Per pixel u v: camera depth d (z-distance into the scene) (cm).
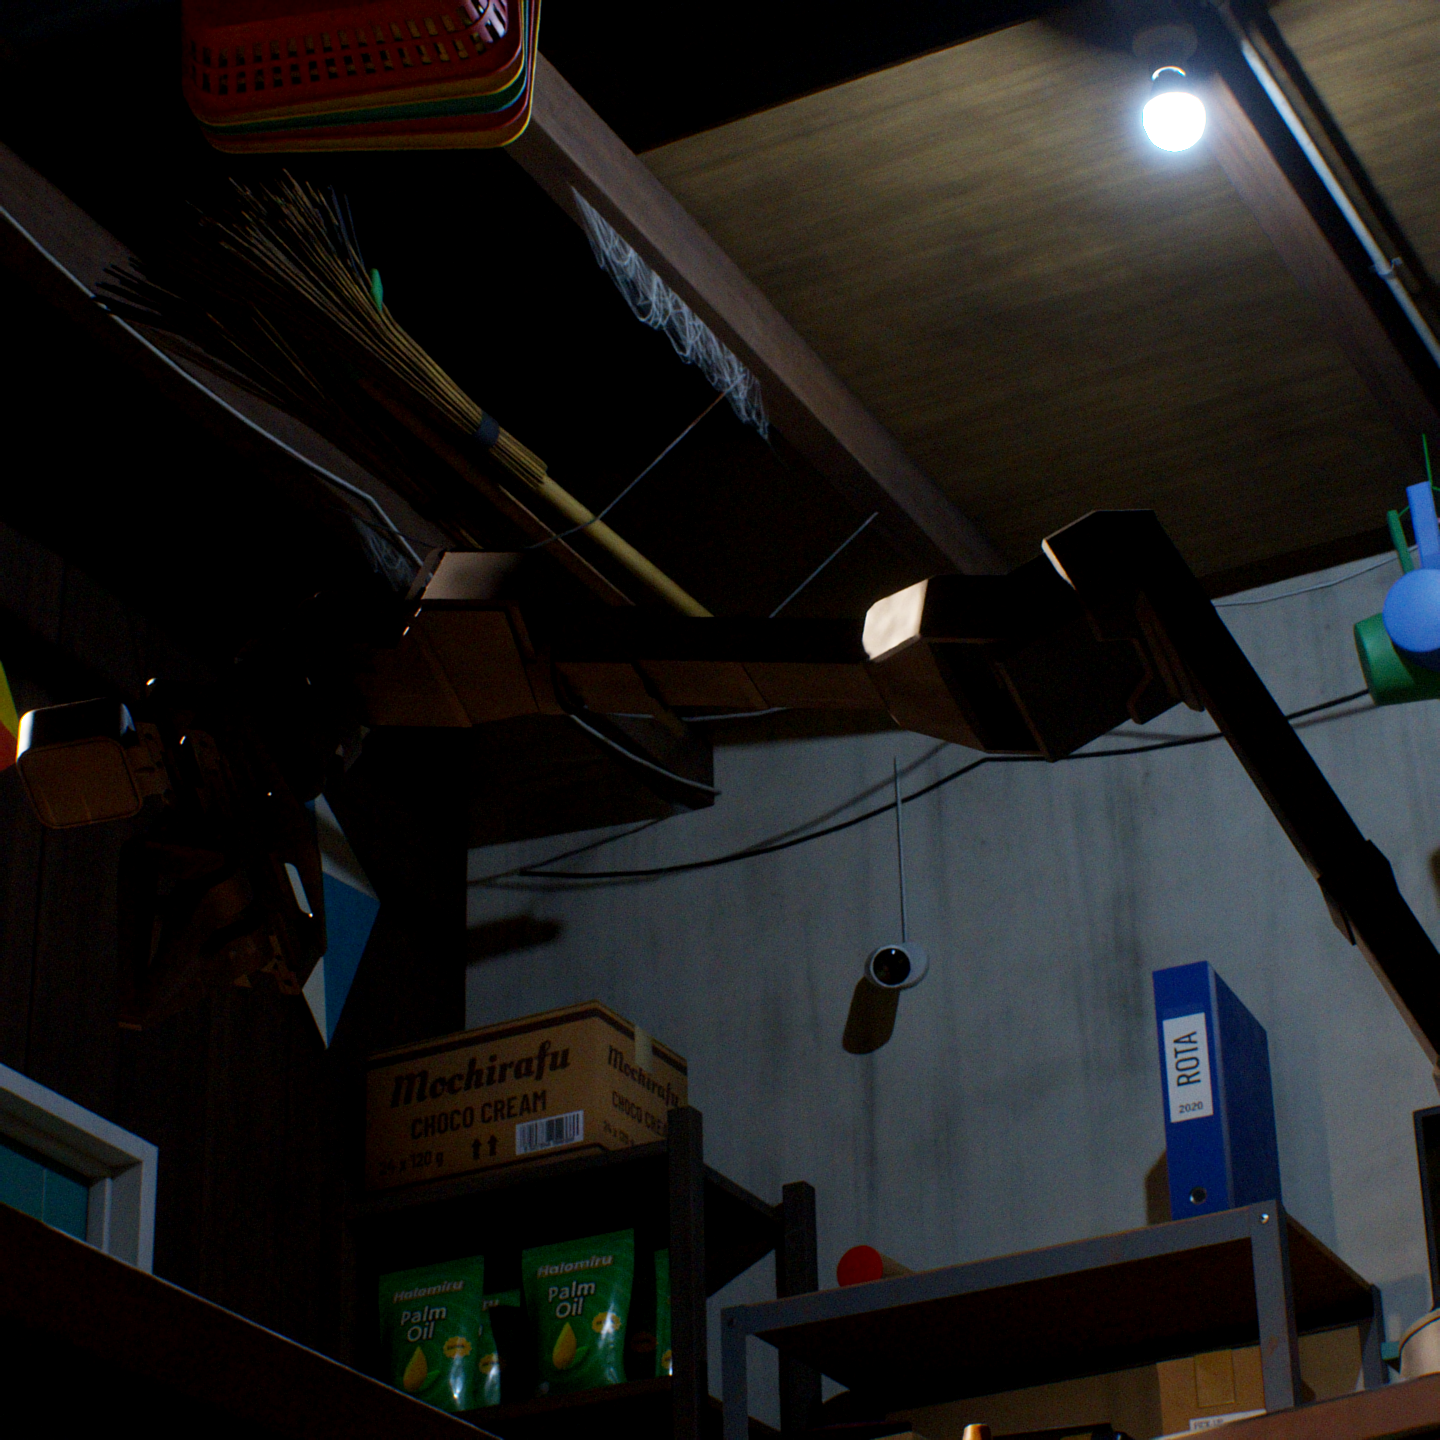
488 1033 463.3
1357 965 444.3
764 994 486.7
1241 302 412.3
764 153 384.7
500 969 511.0
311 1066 468.9
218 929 133.9
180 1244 430.3
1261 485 449.2
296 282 365.2
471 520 408.8
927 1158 462.7
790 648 135.4
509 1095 457.1
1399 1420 91.6
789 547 520.2
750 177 388.6
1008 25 366.3
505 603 137.3
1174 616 130.3
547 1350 440.1
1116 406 432.0
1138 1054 454.2
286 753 138.1
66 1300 91.9
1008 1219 452.9
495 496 404.5
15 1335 91.0
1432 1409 91.1
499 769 528.7
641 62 440.7
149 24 449.7
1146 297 411.1
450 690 141.0
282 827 136.5
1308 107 378.9
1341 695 462.7
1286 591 473.9
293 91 303.2
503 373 510.7
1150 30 349.6
